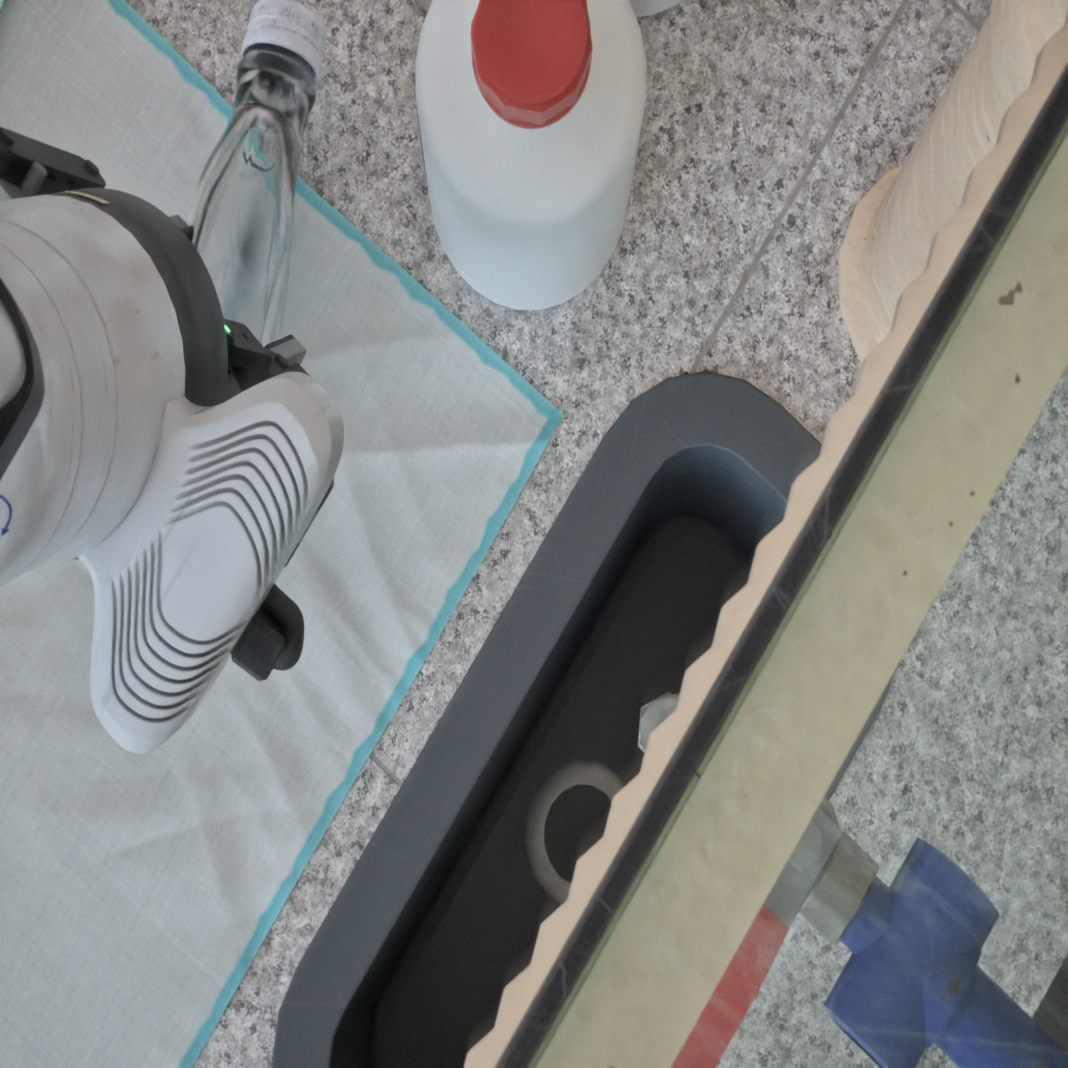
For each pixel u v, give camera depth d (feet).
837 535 1.375
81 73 2.979
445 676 2.927
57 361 1.893
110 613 2.145
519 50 2.412
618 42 2.517
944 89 2.985
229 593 2.123
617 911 1.384
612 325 2.961
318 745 2.917
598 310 2.962
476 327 2.960
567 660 3.232
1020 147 1.408
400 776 2.918
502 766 3.158
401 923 2.989
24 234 1.997
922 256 2.572
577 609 2.953
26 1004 2.892
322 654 2.926
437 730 2.912
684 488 3.157
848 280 2.949
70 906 2.901
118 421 2.023
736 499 3.121
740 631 1.430
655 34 2.989
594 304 2.963
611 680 3.302
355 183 2.973
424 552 2.936
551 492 2.945
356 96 2.981
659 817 1.357
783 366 2.958
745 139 2.979
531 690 2.955
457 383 2.952
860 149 2.979
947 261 1.452
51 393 1.833
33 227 2.029
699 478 3.110
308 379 2.146
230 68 2.983
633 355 2.958
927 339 1.378
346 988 2.888
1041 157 1.387
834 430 1.448
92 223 2.109
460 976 3.270
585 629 3.238
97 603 2.150
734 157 2.977
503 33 2.414
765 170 2.976
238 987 2.897
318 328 2.956
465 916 3.276
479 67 2.413
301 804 2.912
